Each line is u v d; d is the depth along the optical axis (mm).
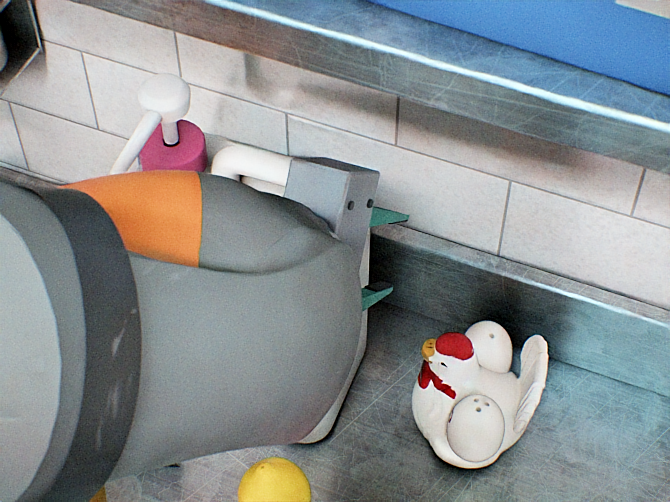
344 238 733
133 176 566
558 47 456
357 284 578
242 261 541
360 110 996
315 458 1041
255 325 492
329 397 564
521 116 464
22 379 391
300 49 484
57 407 411
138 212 541
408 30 472
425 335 1122
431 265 1072
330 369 547
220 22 491
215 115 1074
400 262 1087
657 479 1030
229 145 947
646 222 962
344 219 726
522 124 467
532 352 1009
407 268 1089
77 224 440
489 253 1067
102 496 977
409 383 1089
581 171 948
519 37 461
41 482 429
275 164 870
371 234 1073
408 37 470
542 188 980
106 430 434
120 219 537
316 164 724
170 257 532
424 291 1105
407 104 969
